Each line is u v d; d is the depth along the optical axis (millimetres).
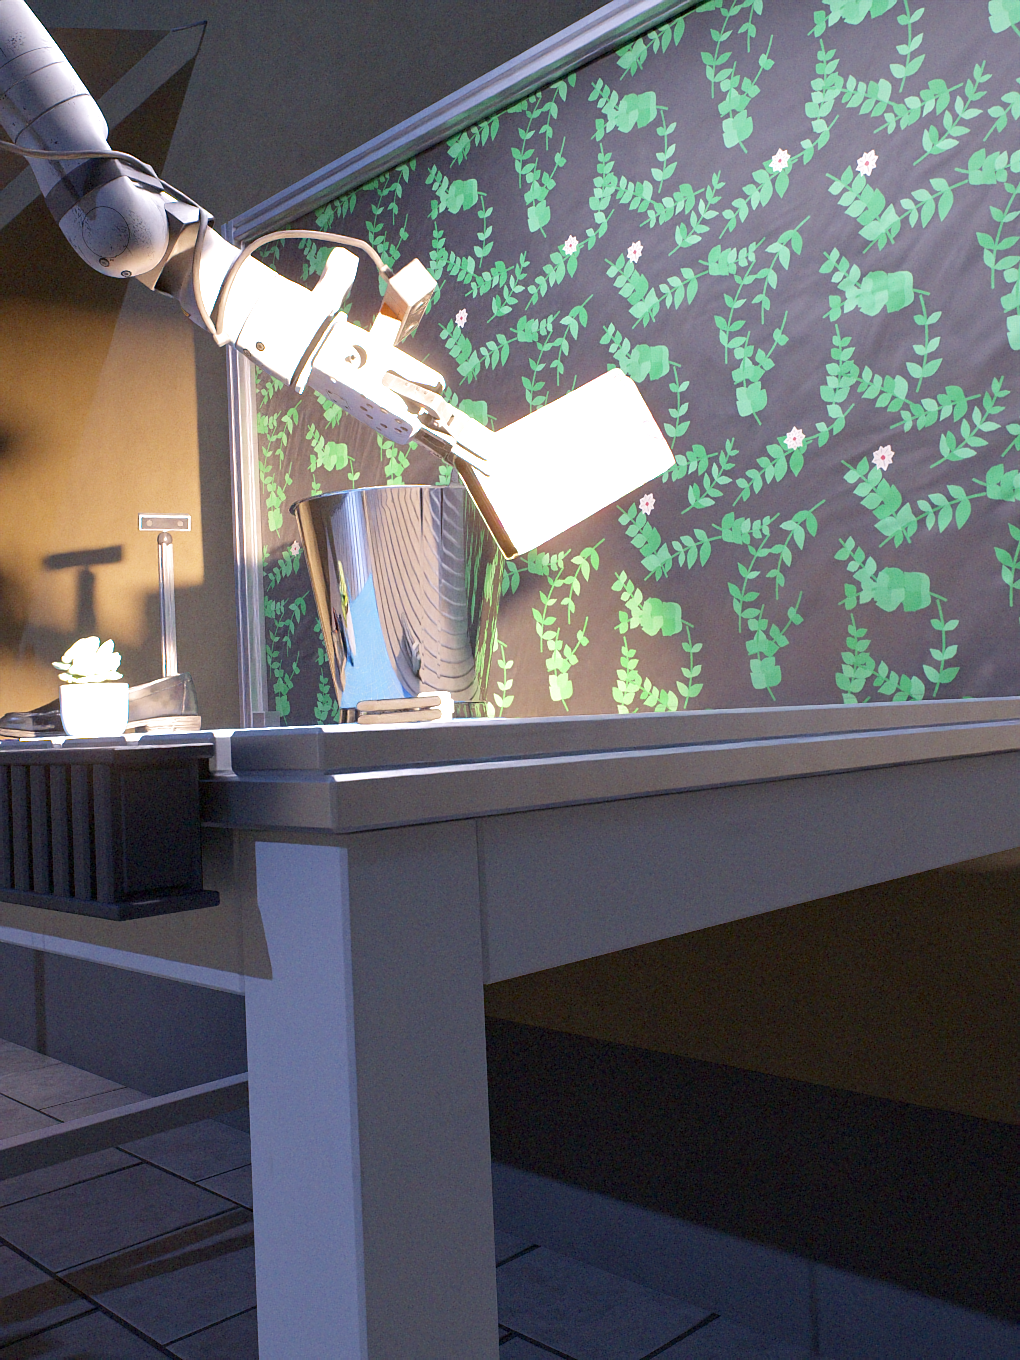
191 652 2800
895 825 520
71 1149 2018
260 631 2356
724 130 1616
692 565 1659
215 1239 2103
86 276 3157
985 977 1475
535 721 357
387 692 1534
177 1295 1900
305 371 988
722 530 1624
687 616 1665
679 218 1668
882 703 507
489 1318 340
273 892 334
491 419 1926
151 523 2201
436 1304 326
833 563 1510
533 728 356
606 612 1765
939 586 1415
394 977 322
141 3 2934
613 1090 1899
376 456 2125
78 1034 3234
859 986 1596
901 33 1441
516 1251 2002
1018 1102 1448
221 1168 2445
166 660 2201
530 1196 2032
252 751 323
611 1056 1901
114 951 397
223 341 987
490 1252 341
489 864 349
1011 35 1351
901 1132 1554
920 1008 1535
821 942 1635
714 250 1629
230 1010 2694
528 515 1040
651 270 1702
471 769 332
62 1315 1850
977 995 1483
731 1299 1744
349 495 1506
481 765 336
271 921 335
